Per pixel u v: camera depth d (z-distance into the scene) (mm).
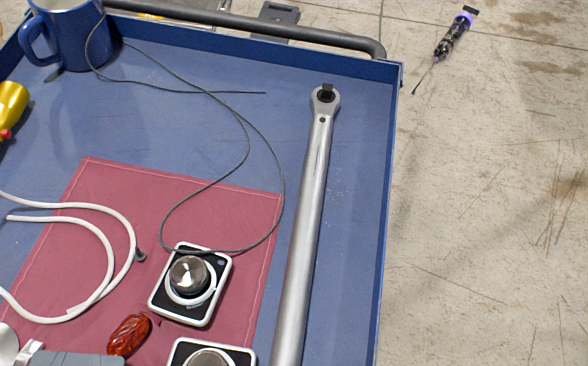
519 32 2103
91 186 544
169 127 599
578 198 1622
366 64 642
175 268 449
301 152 588
